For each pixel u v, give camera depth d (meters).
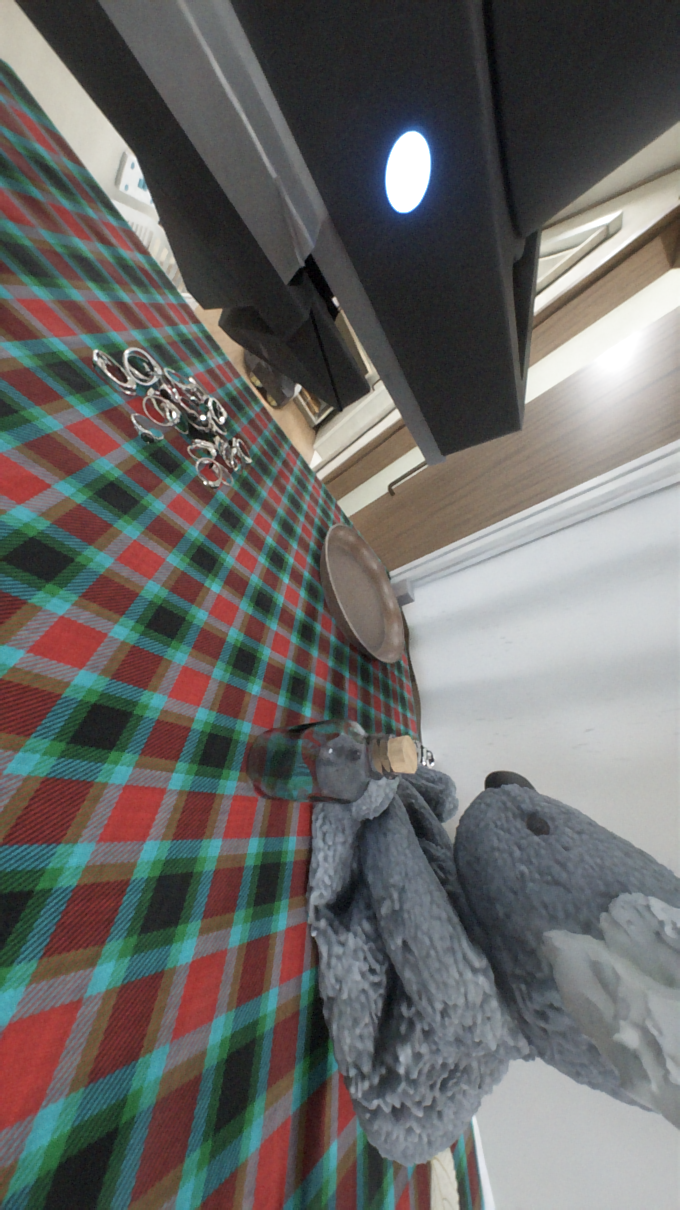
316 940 0.139
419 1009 0.116
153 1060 0.089
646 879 0.110
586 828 0.131
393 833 0.159
